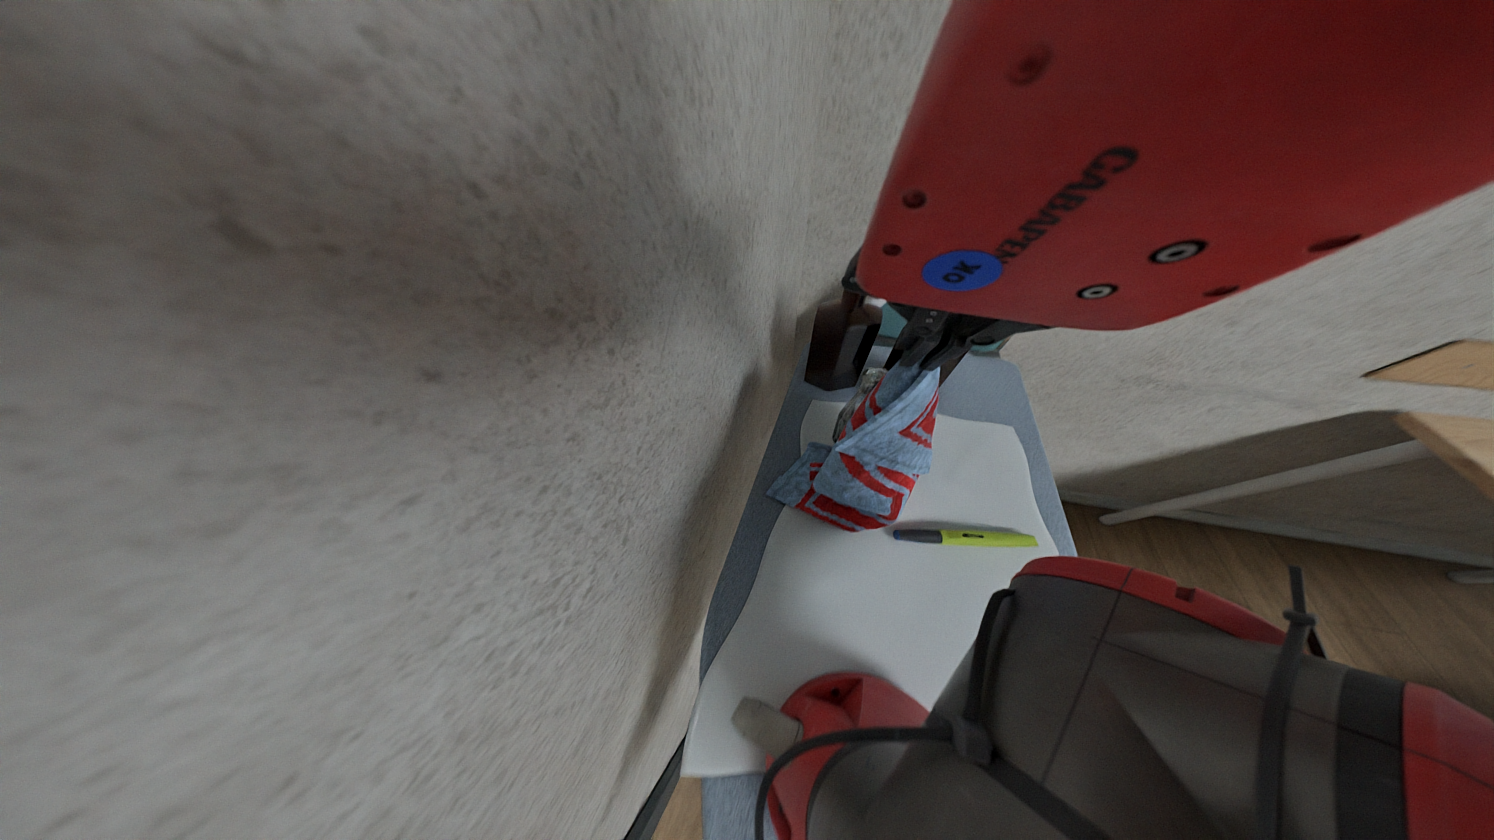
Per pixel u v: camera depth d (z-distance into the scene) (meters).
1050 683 0.122
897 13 0.336
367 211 0.064
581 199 0.110
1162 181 0.060
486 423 0.098
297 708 0.073
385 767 0.096
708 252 0.213
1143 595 0.133
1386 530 1.008
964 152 0.065
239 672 0.063
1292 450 0.781
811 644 0.274
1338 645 0.937
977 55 0.052
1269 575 1.060
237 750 0.066
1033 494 0.359
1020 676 0.128
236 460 0.057
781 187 0.338
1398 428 0.666
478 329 0.089
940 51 0.058
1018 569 0.309
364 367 0.069
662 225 0.157
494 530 0.111
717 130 0.184
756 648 0.273
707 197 0.193
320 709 0.077
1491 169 0.051
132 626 0.051
